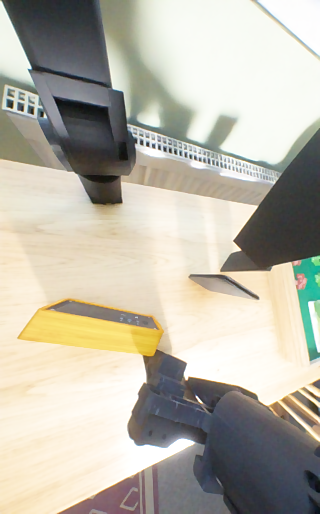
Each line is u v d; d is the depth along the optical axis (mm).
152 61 209
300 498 54
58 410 173
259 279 321
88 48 80
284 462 63
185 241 270
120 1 162
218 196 475
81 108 104
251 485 63
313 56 209
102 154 122
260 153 380
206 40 191
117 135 114
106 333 143
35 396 168
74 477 169
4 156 362
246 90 246
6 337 167
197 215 288
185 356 237
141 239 240
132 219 240
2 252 177
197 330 251
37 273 185
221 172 355
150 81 230
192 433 89
